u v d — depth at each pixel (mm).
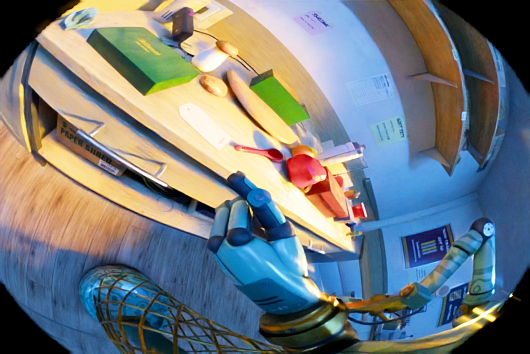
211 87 249
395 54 368
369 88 560
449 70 230
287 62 522
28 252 171
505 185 467
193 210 726
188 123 199
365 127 759
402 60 381
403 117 644
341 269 864
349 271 835
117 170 496
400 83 490
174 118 183
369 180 1131
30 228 234
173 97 190
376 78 506
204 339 554
